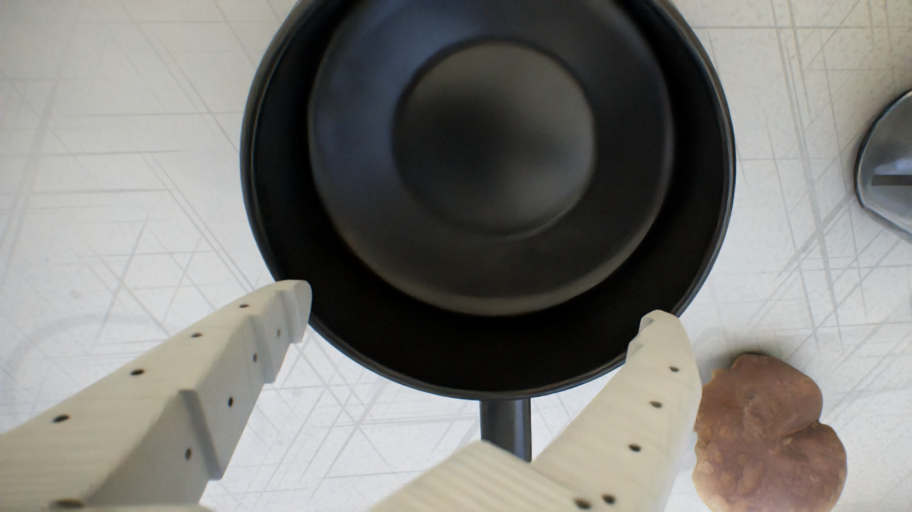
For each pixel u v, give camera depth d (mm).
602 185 159
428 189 155
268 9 139
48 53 138
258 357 95
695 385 86
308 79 132
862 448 232
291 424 196
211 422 78
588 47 141
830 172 175
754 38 154
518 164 155
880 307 200
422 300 162
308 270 125
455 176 154
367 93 140
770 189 175
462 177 155
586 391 203
